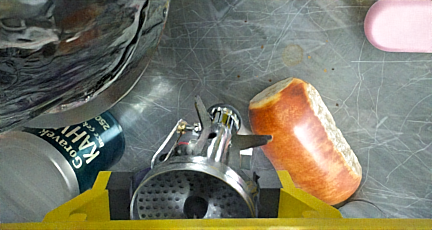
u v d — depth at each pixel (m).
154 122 0.468
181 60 0.420
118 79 0.291
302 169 0.358
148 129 0.476
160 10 0.255
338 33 0.352
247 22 0.377
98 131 0.458
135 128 0.482
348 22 0.346
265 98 0.363
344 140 0.386
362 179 0.405
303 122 0.347
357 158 0.397
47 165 0.401
